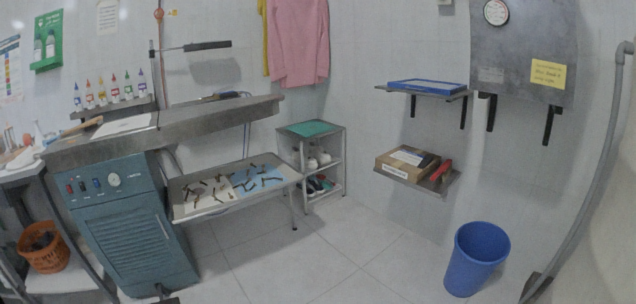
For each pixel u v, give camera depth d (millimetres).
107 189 592
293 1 1412
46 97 618
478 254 913
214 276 990
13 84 387
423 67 1133
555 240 601
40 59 517
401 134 1328
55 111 679
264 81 1614
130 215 665
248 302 858
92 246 517
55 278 341
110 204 599
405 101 1266
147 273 702
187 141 1326
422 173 1008
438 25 1009
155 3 1018
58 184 425
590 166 486
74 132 622
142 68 1060
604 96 417
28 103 508
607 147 308
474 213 996
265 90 1632
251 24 1461
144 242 705
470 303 727
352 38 1489
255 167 1302
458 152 1050
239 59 1462
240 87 1507
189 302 775
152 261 729
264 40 1433
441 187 938
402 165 1067
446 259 1066
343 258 1189
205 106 1018
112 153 605
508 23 520
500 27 546
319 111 1936
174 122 767
